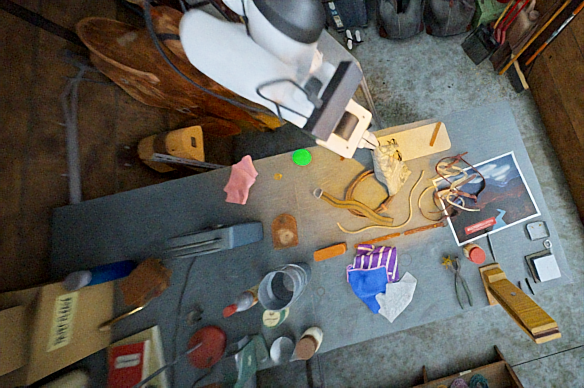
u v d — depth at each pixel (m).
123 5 1.271
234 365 0.644
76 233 0.804
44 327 0.614
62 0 1.013
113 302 0.758
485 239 0.793
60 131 0.906
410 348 1.561
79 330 0.674
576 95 1.494
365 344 1.567
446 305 0.752
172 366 0.717
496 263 0.764
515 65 1.869
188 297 0.761
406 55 2.014
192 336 0.720
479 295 0.758
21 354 0.585
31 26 0.899
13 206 0.757
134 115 1.187
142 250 0.791
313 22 0.248
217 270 0.777
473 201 0.818
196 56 0.218
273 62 0.256
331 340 0.733
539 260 0.750
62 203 0.864
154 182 1.203
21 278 0.737
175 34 0.966
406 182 0.834
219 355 0.709
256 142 1.861
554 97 1.688
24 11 0.888
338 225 0.797
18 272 0.735
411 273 0.772
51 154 0.867
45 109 0.881
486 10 1.803
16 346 0.582
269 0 0.212
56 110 0.910
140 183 1.138
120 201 0.826
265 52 0.251
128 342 0.721
